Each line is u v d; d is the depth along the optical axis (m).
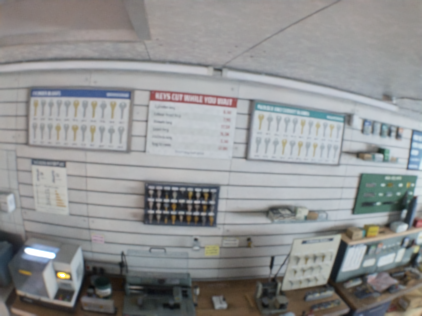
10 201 1.515
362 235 2.089
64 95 1.548
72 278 1.441
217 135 1.816
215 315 1.622
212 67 1.182
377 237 2.105
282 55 0.790
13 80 1.434
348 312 1.824
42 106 1.524
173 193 1.779
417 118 2.075
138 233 1.850
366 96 1.384
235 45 0.739
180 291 1.629
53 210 1.676
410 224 2.250
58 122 1.573
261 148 1.893
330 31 0.474
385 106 1.423
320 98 1.920
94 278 1.757
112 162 1.713
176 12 0.480
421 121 2.212
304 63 0.856
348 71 0.835
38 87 1.486
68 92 1.550
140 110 1.687
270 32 0.563
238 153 1.875
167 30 0.621
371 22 0.366
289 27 0.504
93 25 0.692
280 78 1.262
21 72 1.439
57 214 1.692
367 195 2.174
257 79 1.239
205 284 1.981
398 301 2.405
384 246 2.157
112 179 1.735
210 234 1.955
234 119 1.818
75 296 1.420
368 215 2.258
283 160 1.945
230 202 1.935
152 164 1.771
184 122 1.756
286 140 1.920
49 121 1.556
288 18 0.450
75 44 0.755
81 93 1.573
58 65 1.033
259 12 0.443
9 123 1.486
